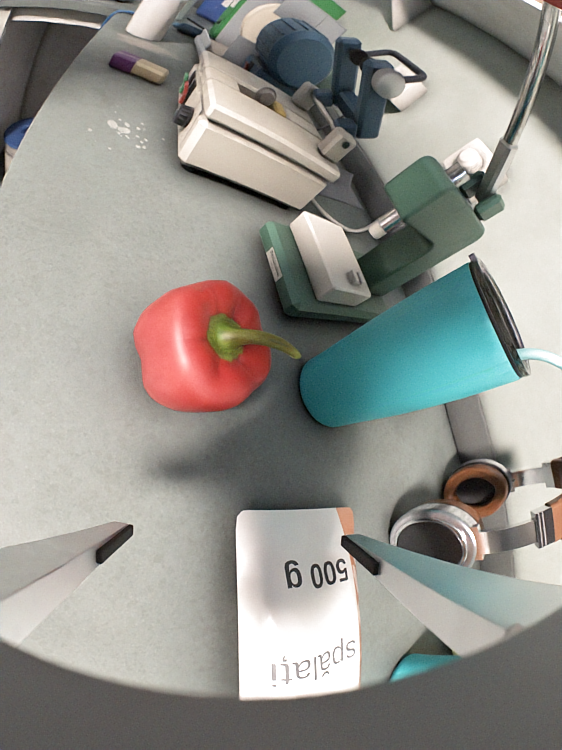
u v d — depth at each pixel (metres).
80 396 0.166
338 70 0.298
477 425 0.438
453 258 0.483
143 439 0.182
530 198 0.365
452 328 0.167
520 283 0.396
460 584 0.055
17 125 0.762
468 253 0.461
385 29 0.512
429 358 0.180
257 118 0.261
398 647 0.235
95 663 0.105
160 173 0.272
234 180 0.316
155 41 0.394
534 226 0.367
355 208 0.564
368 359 0.216
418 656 0.224
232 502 0.202
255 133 0.262
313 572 0.167
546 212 0.348
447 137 0.461
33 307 0.162
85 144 0.225
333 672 0.133
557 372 0.353
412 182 0.223
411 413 0.399
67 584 0.054
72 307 0.180
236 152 0.280
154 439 0.186
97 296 0.194
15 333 0.151
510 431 0.407
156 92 0.324
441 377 0.180
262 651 0.131
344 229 0.472
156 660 0.126
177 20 0.529
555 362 0.159
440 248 0.297
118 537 0.087
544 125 0.311
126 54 0.284
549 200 0.340
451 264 0.486
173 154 0.295
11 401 0.138
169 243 0.249
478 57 0.361
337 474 0.273
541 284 0.369
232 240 0.301
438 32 0.407
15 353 0.148
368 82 0.248
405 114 0.523
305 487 0.246
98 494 0.152
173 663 0.130
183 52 0.435
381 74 0.220
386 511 0.297
